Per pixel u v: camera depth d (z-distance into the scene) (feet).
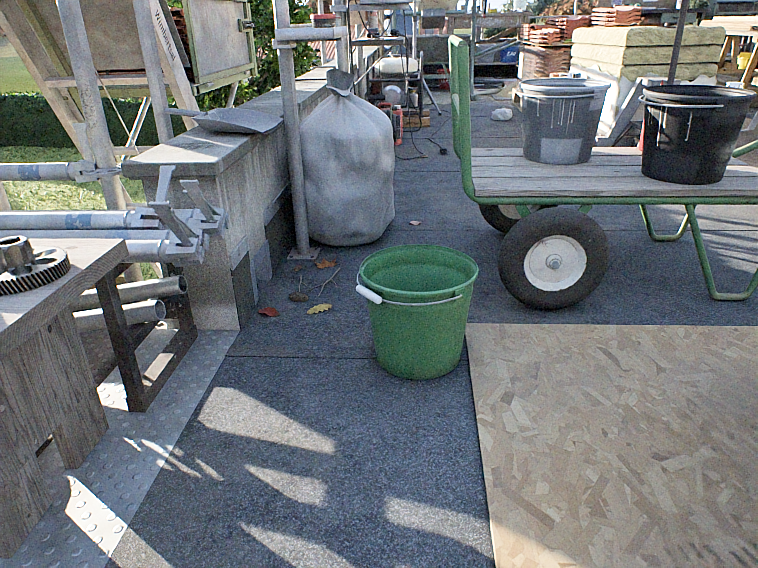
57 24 6.328
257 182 5.757
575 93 5.438
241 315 5.230
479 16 25.612
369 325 5.232
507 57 25.195
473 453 3.665
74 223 3.955
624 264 6.329
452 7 18.358
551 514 3.157
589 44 12.301
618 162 5.891
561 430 3.795
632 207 8.167
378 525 3.162
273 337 5.082
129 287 4.521
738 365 4.419
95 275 3.048
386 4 9.147
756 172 5.411
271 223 6.259
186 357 4.815
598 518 3.120
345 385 4.388
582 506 3.201
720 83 17.267
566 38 15.526
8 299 2.631
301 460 3.650
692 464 3.468
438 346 4.262
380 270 4.724
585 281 5.168
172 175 4.508
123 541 3.102
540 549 2.950
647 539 2.982
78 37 4.230
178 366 4.691
